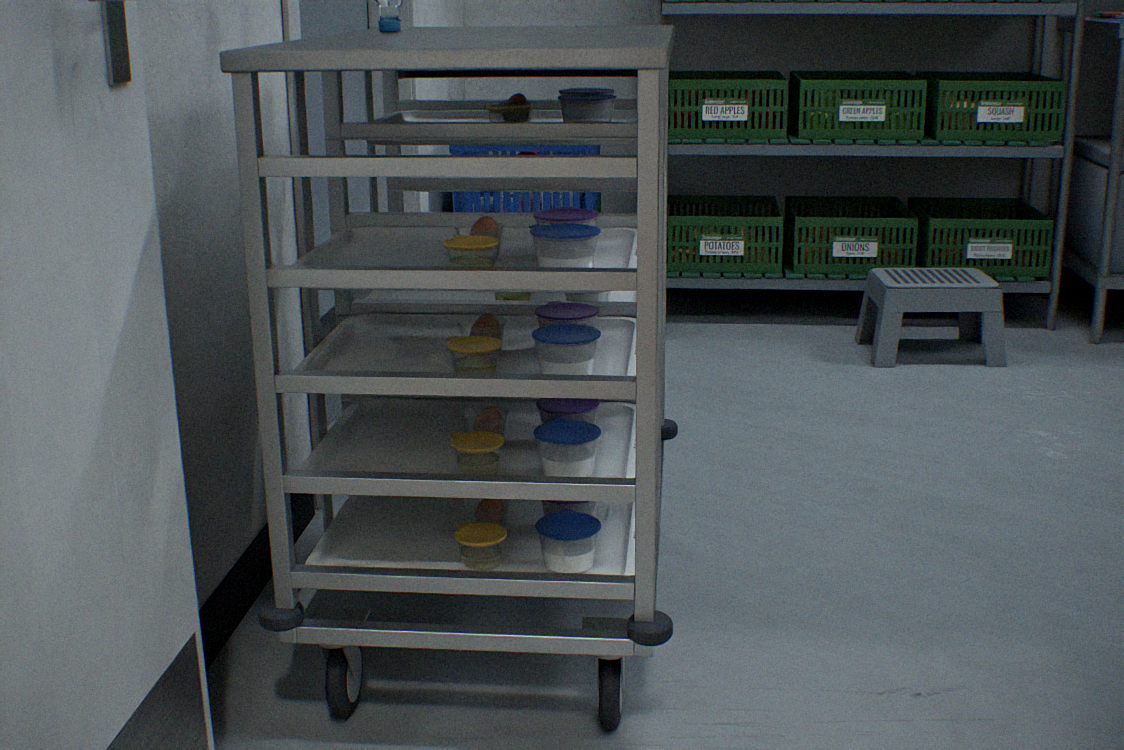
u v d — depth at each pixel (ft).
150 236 4.453
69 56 3.821
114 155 4.151
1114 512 8.126
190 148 6.077
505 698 6.095
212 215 6.385
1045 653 6.426
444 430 6.184
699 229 12.480
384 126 6.108
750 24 13.230
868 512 8.187
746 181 13.713
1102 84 13.077
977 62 13.131
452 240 5.367
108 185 4.112
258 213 5.005
